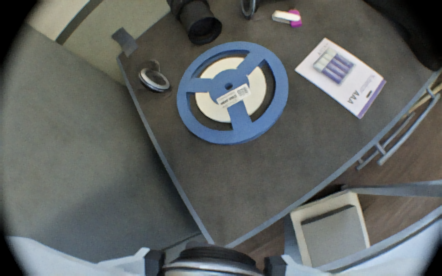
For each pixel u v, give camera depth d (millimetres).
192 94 319
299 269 85
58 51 282
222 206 268
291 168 250
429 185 268
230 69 294
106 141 293
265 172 260
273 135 266
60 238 130
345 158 230
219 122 295
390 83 224
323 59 251
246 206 258
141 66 346
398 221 863
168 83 320
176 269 79
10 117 134
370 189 598
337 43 261
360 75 239
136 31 411
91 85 345
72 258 57
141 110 353
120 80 505
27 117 160
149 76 300
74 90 281
